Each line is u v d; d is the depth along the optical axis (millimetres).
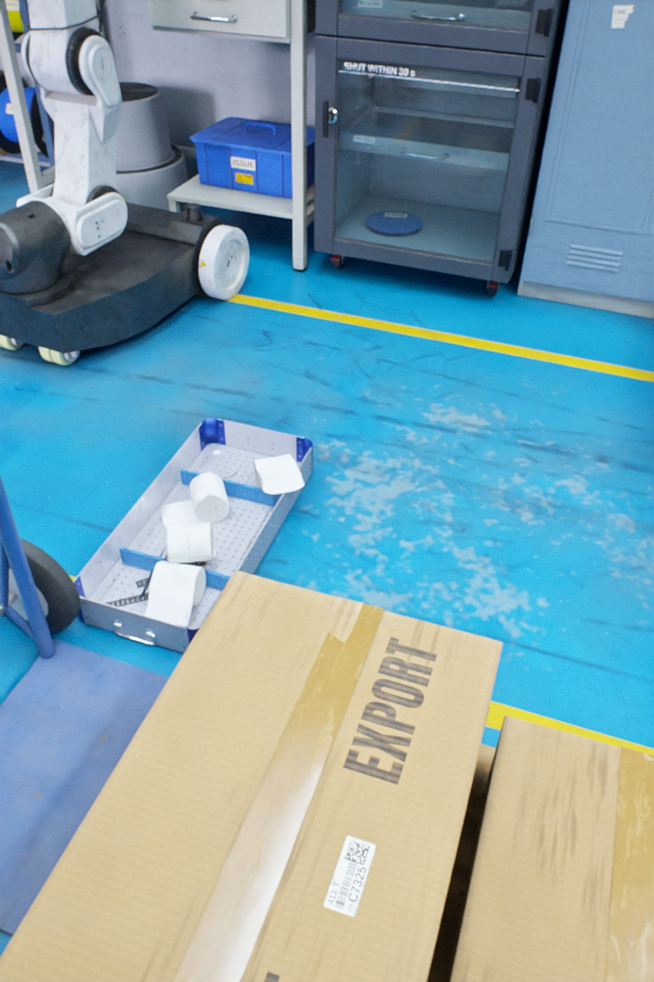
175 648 1296
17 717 1191
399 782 716
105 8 2668
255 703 778
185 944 607
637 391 1942
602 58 1875
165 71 2732
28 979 585
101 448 1721
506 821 816
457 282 2388
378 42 1934
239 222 2716
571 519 1574
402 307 2256
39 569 1205
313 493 1619
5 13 2250
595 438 1787
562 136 2008
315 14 2126
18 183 2975
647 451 1753
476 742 750
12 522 1091
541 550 1504
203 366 1989
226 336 2107
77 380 1928
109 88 1842
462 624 1360
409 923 623
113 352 2033
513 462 1712
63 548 1482
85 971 590
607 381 1974
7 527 1089
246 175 2412
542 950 721
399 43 1921
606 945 725
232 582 902
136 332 2023
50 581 1213
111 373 1955
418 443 1758
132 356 2019
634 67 1864
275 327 2150
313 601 881
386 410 1855
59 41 1745
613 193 2051
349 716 769
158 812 690
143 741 743
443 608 1387
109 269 2020
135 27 2674
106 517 1551
